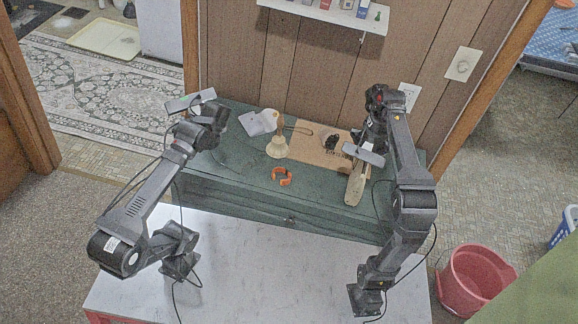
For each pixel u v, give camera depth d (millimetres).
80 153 2341
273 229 1235
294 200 1264
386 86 1046
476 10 1128
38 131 2031
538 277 355
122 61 2970
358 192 1193
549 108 3384
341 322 1069
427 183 839
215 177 1281
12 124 1960
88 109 2587
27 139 2002
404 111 949
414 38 1223
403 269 1206
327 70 1367
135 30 3273
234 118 1477
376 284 1012
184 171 1279
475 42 1191
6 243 1911
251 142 1406
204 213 1238
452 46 1215
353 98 1423
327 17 1082
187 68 1478
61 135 2413
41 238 1953
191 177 1288
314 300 1099
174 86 2866
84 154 2340
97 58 2954
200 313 1032
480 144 2928
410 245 852
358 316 1083
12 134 1983
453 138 1434
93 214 2083
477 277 2091
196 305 1044
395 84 1348
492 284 2001
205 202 1368
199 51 1430
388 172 1403
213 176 1282
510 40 1152
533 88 3565
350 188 1214
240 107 1523
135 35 3223
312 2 1120
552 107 3401
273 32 1312
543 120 3251
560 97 3529
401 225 826
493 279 1994
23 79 1824
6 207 2038
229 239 1189
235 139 1405
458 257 2032
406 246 855
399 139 898
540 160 2903
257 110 1526
